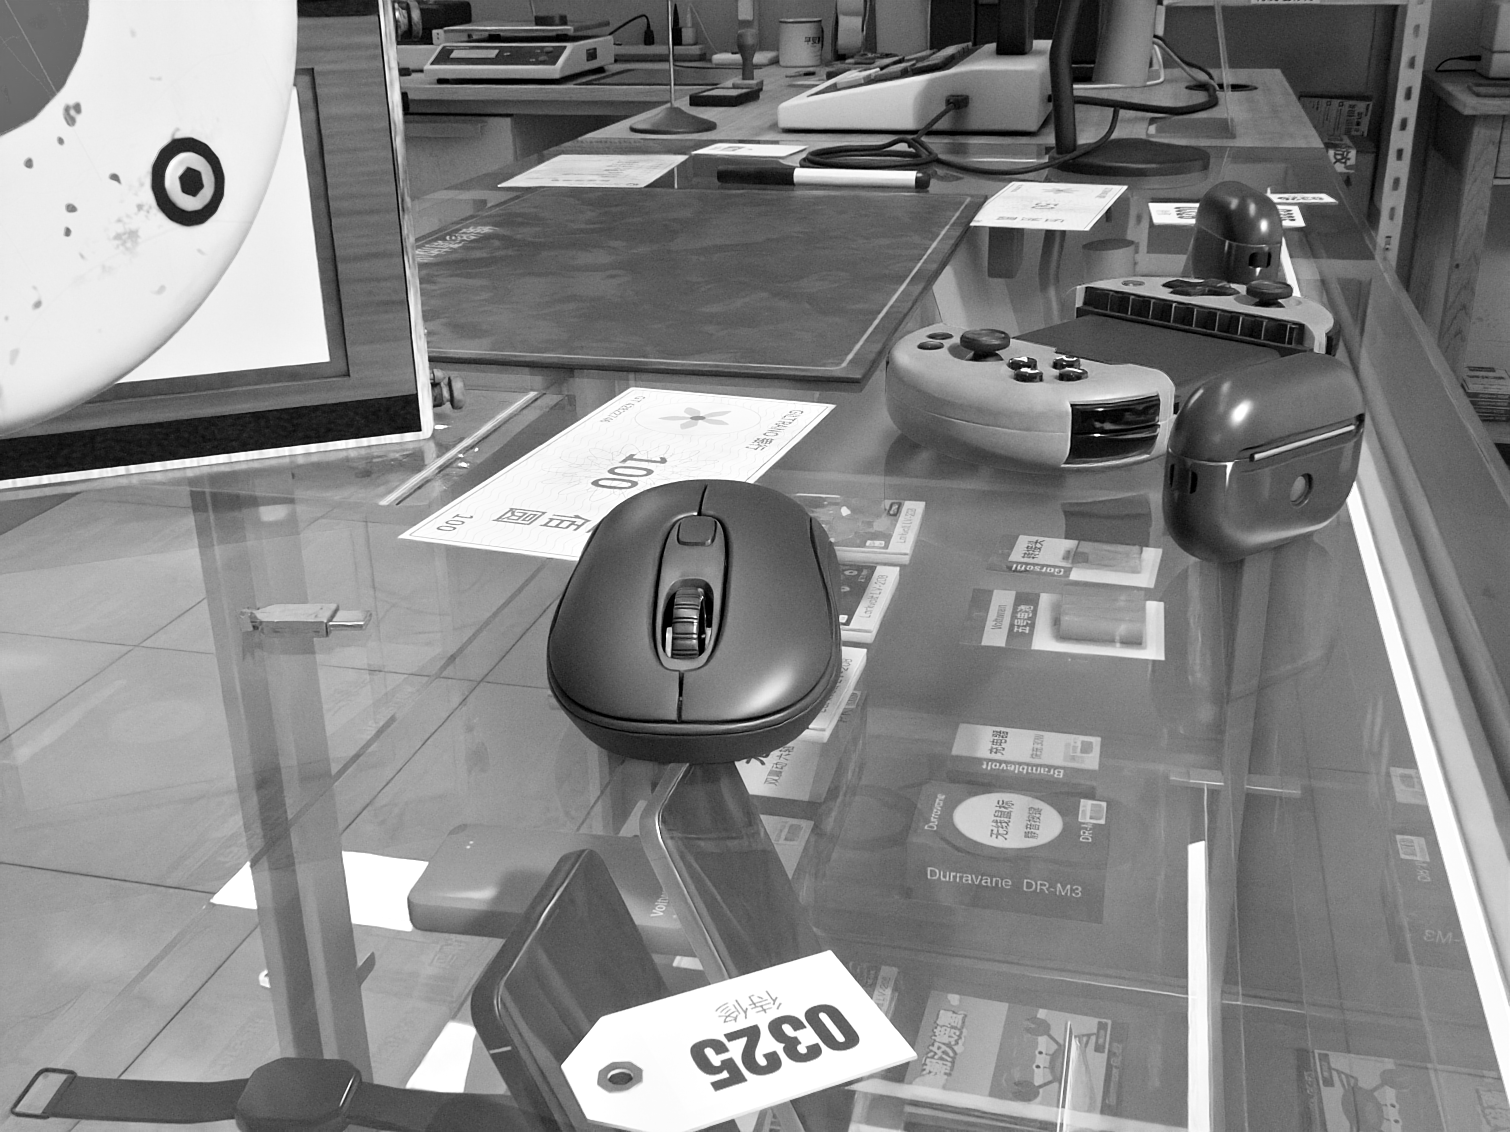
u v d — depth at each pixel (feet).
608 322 2.117
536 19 9.723
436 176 9.922
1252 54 10.151
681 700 1.022
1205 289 1.828
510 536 1.412
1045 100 3.999
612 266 2.460
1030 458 1.508
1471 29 9.786
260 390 1.611
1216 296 1.814
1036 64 3.872
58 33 0.490
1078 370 1.506
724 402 1.790
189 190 0.540
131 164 0.521
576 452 1.631
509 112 9.653
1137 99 4.578
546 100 9.420
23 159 0.490
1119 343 1.742
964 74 3.843
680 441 1.659
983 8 5.044
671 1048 0.764
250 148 0.559
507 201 3.057
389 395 1.657
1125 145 3.338
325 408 1.636
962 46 4.424
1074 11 3.251
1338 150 9.055
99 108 0.508
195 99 0.537
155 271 0.537
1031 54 4.133
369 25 1.523
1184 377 1.611
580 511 1.468
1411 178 10.187
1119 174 3.254
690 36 10.801
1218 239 2.092
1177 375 1.618
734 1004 0.794
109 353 0.529
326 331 1.625
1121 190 3.088
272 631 1.219
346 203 1.574
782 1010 0.789
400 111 1.560
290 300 1.602
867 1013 0.786
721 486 1.143
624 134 4.059
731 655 1.008
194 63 0.534
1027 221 2.799
